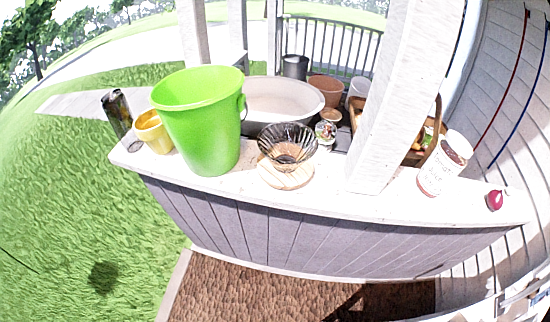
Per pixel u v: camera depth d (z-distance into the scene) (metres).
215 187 0.395
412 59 0.177
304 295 0.868
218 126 0.311
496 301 0.120
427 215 0.329
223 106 0.291
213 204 0.546
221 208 0.552
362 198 0.371
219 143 0.340
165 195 0.603
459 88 0.856
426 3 0.122
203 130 0.301
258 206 0.490
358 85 0.654
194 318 0.750
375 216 0.346
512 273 0.217
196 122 0.285
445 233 0.421
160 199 0.647
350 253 0.617
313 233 0.541
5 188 0.940
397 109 0.230
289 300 0.851
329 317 0.767
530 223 0.212
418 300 0.733
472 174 0.732
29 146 1.696
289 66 2.106
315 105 0.636
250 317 0.782
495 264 0.361
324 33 2.040
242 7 0.875
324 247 0.609
